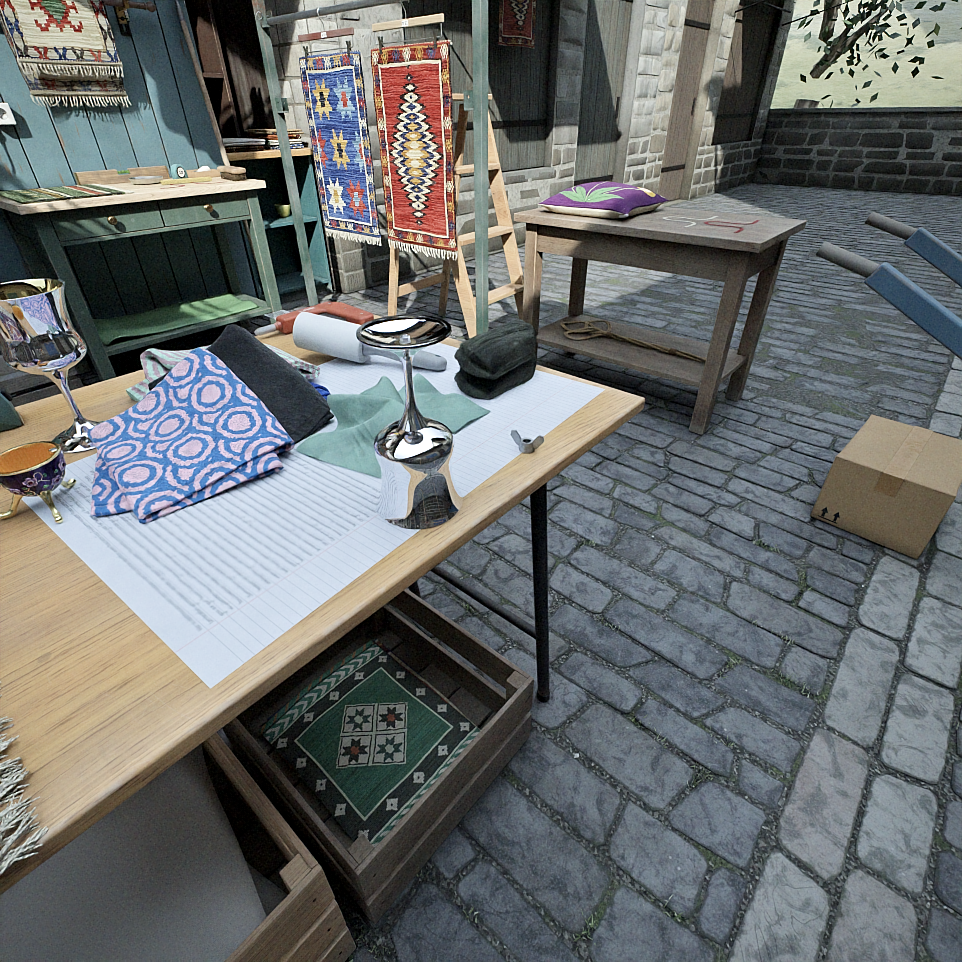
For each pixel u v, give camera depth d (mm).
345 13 3028
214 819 805
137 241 2695
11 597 410
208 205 2372
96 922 676
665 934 823
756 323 2108
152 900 699
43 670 356
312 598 405
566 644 1270
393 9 3234
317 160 2605
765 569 1472
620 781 1012
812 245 4833
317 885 645
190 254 2899
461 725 1069
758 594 1391
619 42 5145
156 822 788
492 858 913
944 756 1043
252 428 548
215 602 403
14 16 2040
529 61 4297
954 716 1117
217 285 3063
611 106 5418
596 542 1567
